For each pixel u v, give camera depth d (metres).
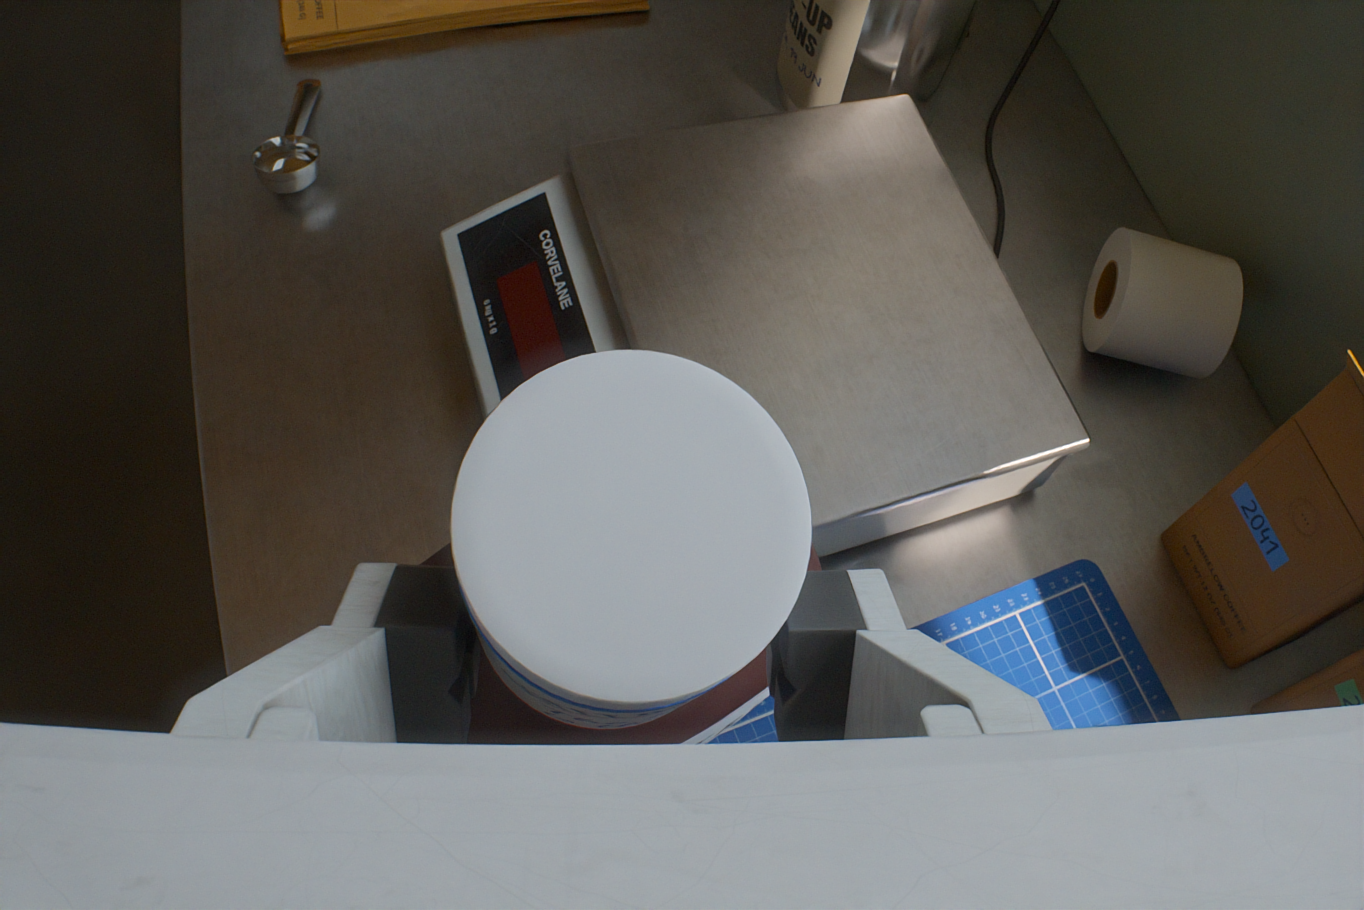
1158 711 0.645
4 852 0.067
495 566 0.113
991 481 0.636
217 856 0.073
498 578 0.113
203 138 0.668
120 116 1.647
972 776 0.096
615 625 0.115
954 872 0.085
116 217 1.559
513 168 0.721
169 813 0.075
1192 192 0.817
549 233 0.629
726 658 0.118
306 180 0.653
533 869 0.078
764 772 0.093
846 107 0.710
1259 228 0.759
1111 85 0.878
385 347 0.634
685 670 0.116
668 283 0.608
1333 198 0.690
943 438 0.605
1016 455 0.612
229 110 0.684
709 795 0.089
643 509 0.120
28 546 1.289
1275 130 0.724
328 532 0.571
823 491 0.570
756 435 0.127
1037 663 0.641
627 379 0.124
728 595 0.120
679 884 0.080
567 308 0.610
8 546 1.279
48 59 1.660
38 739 0.079
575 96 0.766
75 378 1.419
